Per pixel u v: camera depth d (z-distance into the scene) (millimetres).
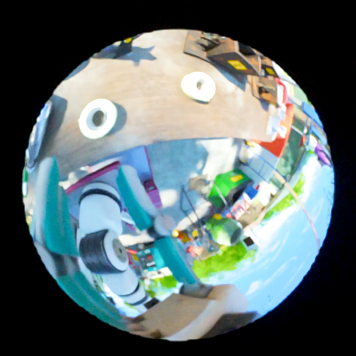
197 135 191
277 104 108
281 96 79
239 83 115
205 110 155
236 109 173
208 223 1663
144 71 67
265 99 135
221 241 1238
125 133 129
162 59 56
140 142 152
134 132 136
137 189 63
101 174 241
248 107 177
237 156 1861
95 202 203
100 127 94
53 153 60
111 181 273
